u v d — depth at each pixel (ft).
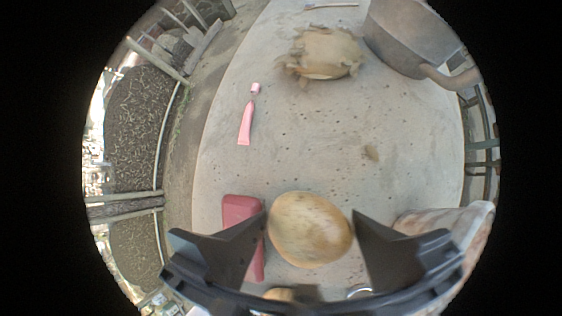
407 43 0.334
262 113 0.638
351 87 0.589
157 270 2.453
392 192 0.544
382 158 0.558
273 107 0.633
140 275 1.612
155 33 2.172
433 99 0.510
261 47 0.669
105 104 4.483
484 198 0.794
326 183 0.588
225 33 3.285
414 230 0.346
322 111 0.603
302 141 0.609
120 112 1.351
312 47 0.455
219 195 0.652
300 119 0.614
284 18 0.669
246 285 0.615
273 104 0.633
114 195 1.368
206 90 3.143
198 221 0.668
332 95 0.600
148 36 1.215
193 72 3.315
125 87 1.254
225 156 0.654
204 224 0.661
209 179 0.664
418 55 0.345
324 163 0.593
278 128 0.624
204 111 3.097
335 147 0.589
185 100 3.226
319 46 0.446
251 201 0.485
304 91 0.617
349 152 0.580
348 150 0.581
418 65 0.406
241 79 0.668
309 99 0.613
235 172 0.643
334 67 0.489
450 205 0.465
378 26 0.387
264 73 0.651
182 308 3.117
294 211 0.334
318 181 0.593
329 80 0.604
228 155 0.652
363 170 0.569
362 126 0.576
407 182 0.533
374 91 0.572
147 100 2.089
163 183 3.247
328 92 0.603
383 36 0.414
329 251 0.284
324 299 0.536
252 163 0.634
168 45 2.471
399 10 0.208
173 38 2.462
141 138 2.227
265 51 0.662
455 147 0.473
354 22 0.598
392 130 0.554
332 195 0.582
